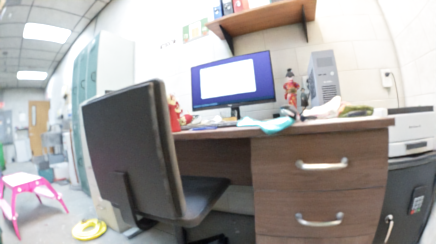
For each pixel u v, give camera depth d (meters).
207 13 1.275
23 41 1.631
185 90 1.405
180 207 0.462
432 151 0.369
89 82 1.375
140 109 0.418
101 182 0.542
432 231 0.216
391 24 0.645
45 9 1.352
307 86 0.969
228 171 1.102
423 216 0.337
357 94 0.868
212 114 1.309
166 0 1.468
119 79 1.519
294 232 0.445
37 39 1.938
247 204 1.229
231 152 1.085
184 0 1.371
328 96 0.600
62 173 2.102
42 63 2.948
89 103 0.501
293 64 1.032
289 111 0.471
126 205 0.478
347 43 0.862
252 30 1.098
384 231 0.454
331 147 0.396
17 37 1.344
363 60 0.827
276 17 0.928
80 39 2.545
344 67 0.890
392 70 0.737
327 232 0.400
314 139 0.415
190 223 0.485
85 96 1.429
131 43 1.642
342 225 0.381
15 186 0.581
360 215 0.357
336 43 0.895
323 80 0.603
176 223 0.499
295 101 0.883
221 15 0.939
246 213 1.237
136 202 0.484
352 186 0.372
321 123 0.389
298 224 0.439
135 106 0.423
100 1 1.918
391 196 0.455
